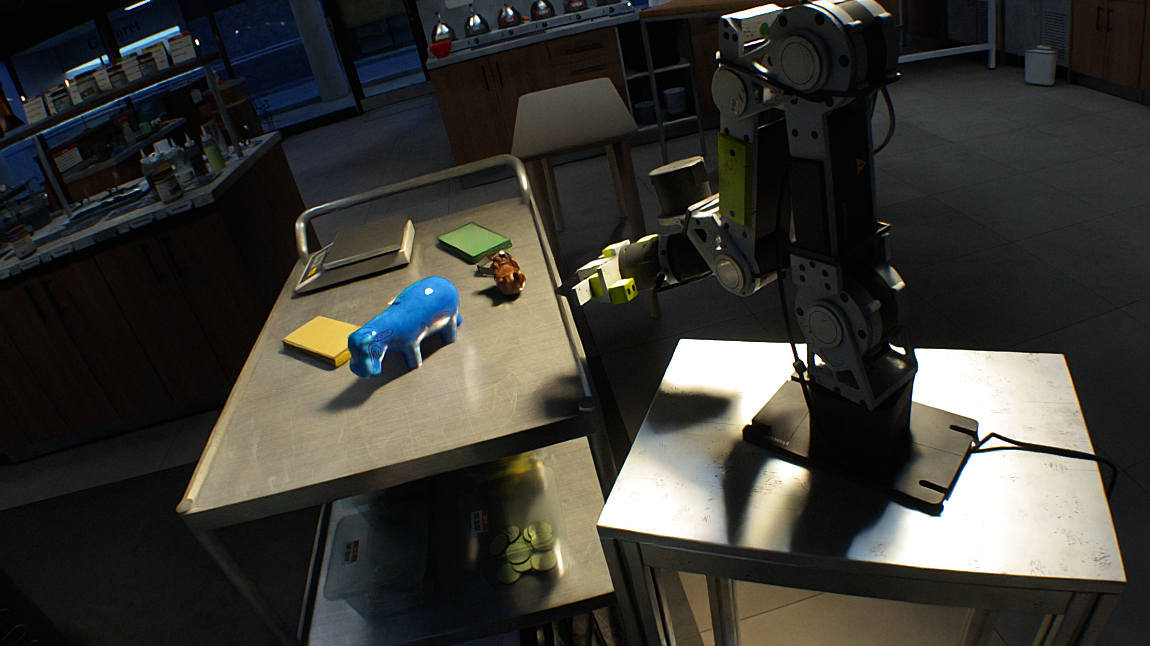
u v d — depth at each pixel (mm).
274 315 1211
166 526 2062
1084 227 2504
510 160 1478
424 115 7373
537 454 1248
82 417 2532
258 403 964
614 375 2316
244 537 1954
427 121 7012
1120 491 1414
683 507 620
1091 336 1925
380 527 1157
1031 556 481
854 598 1390
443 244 1341
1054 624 498
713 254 663
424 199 4545
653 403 763
